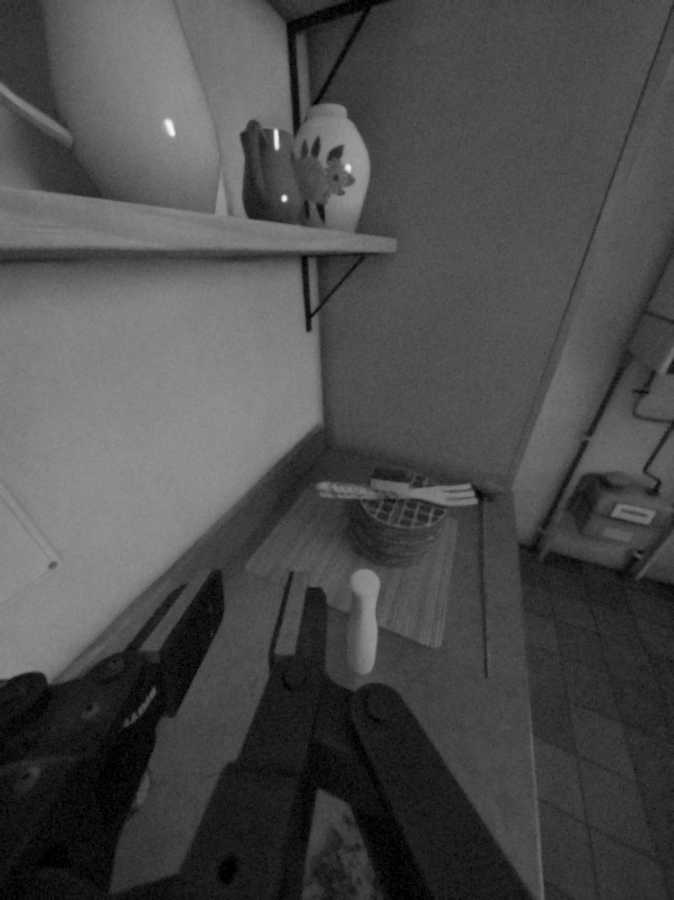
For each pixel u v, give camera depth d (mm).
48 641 362
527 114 492
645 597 1437
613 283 1062
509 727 394
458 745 381
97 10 189
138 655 75
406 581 571
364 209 647
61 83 205
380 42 519
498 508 733
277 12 483
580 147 487
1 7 238
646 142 888
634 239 991
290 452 800
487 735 388
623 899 769
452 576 582
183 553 533
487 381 714
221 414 550
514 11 449
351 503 755
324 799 346
